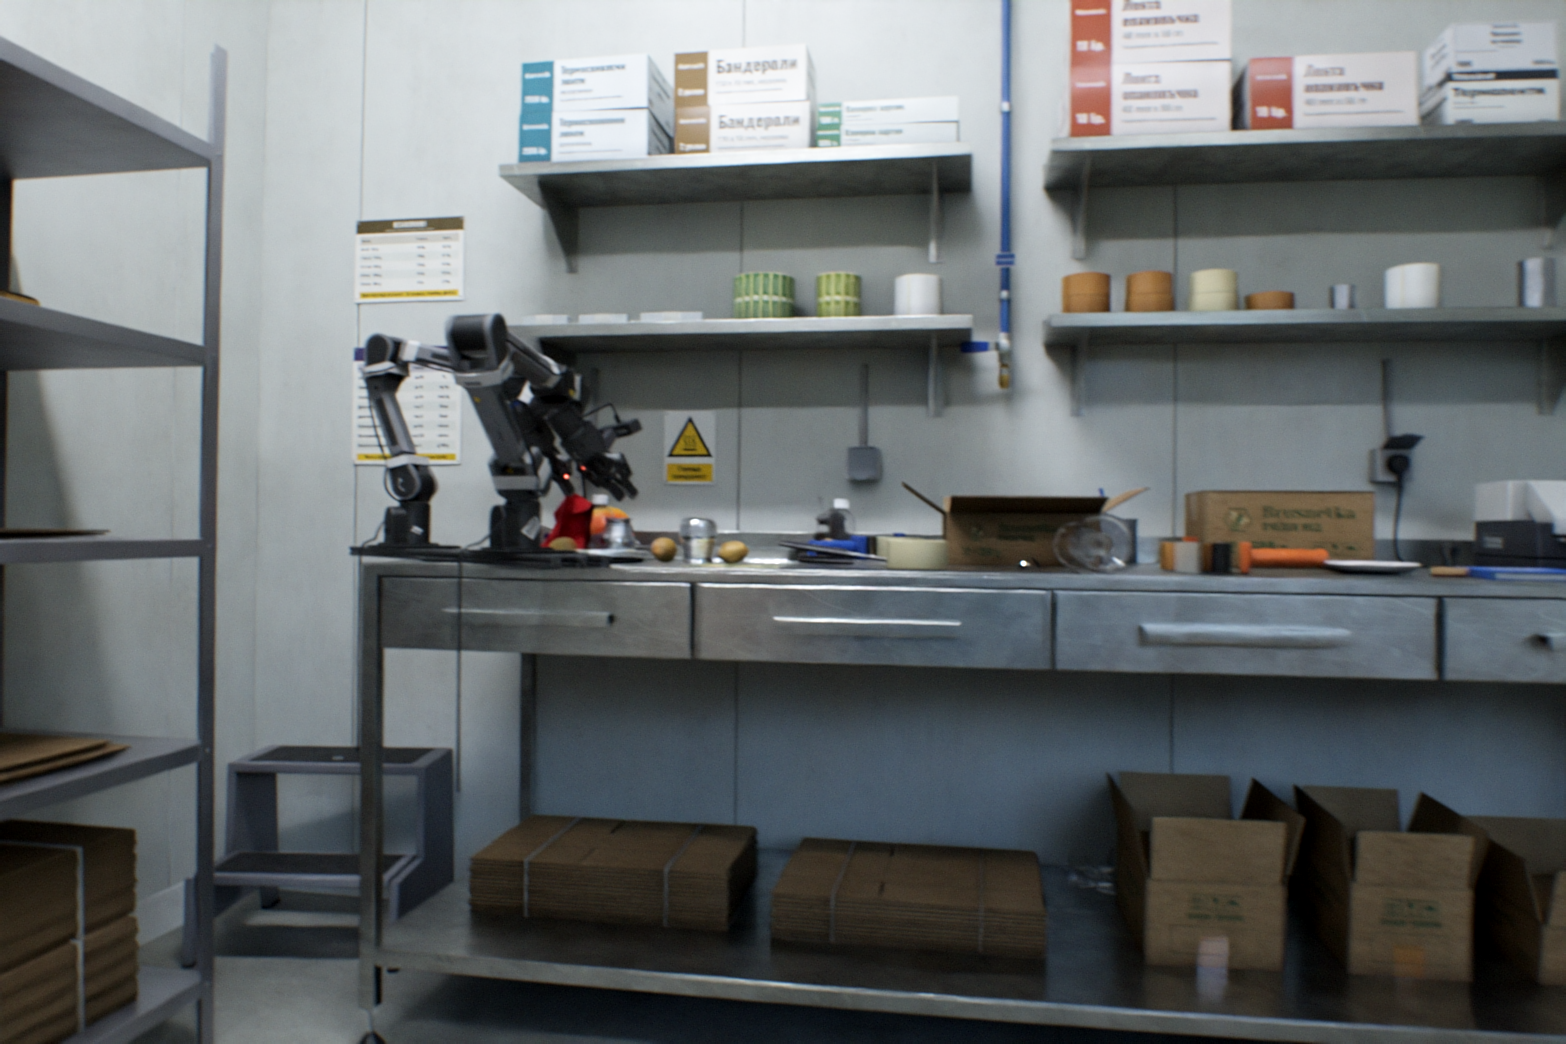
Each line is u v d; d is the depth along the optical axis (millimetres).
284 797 2763
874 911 1952
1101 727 2430
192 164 1897
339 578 2743
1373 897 1824
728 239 2584
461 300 2695
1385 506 2335
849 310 2372
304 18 2777
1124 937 1998
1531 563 1893
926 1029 2029
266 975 2223
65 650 2175
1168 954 1869
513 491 1881
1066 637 1717
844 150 2278
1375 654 1640
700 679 2584
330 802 2741
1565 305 2278
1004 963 1876
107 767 1673
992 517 2088
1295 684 2362
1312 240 2365
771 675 2556
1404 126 2094
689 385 2596
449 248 2698
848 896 1965
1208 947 1858
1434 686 2315
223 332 2644
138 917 2366
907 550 1804
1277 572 1905
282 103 2784
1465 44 2127
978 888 2015
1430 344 2323
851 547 2291
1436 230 2323
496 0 2689
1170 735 2405
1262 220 2383
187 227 2512
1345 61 2130
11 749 1657
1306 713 2358
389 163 2732
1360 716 2339
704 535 2026
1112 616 1706
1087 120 2210
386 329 2728
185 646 2523
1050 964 1872
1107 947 1950
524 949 1914
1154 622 1695
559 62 2412
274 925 2503
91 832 1768
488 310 2683
